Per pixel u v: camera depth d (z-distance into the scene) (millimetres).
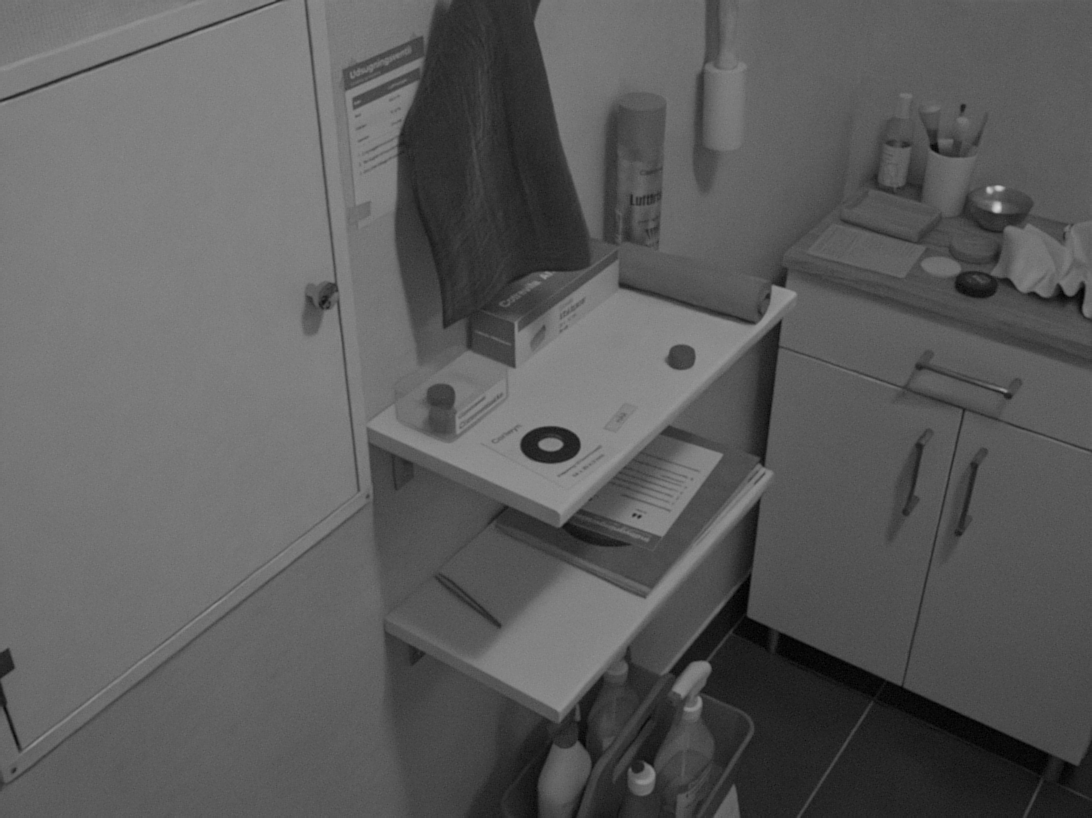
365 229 1165
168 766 1183
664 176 1620
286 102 1020
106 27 868
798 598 2244
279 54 997
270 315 1087
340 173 1102
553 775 1687
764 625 2466
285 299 1096
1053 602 1940
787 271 2093
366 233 1168
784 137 1900
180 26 910
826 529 2132
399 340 1265
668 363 1351
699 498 1550
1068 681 1993
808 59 1879
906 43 2009
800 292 1939
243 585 1176
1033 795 2140
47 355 908
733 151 1767
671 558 1461
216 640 1181
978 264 1882
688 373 1335
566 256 1241
